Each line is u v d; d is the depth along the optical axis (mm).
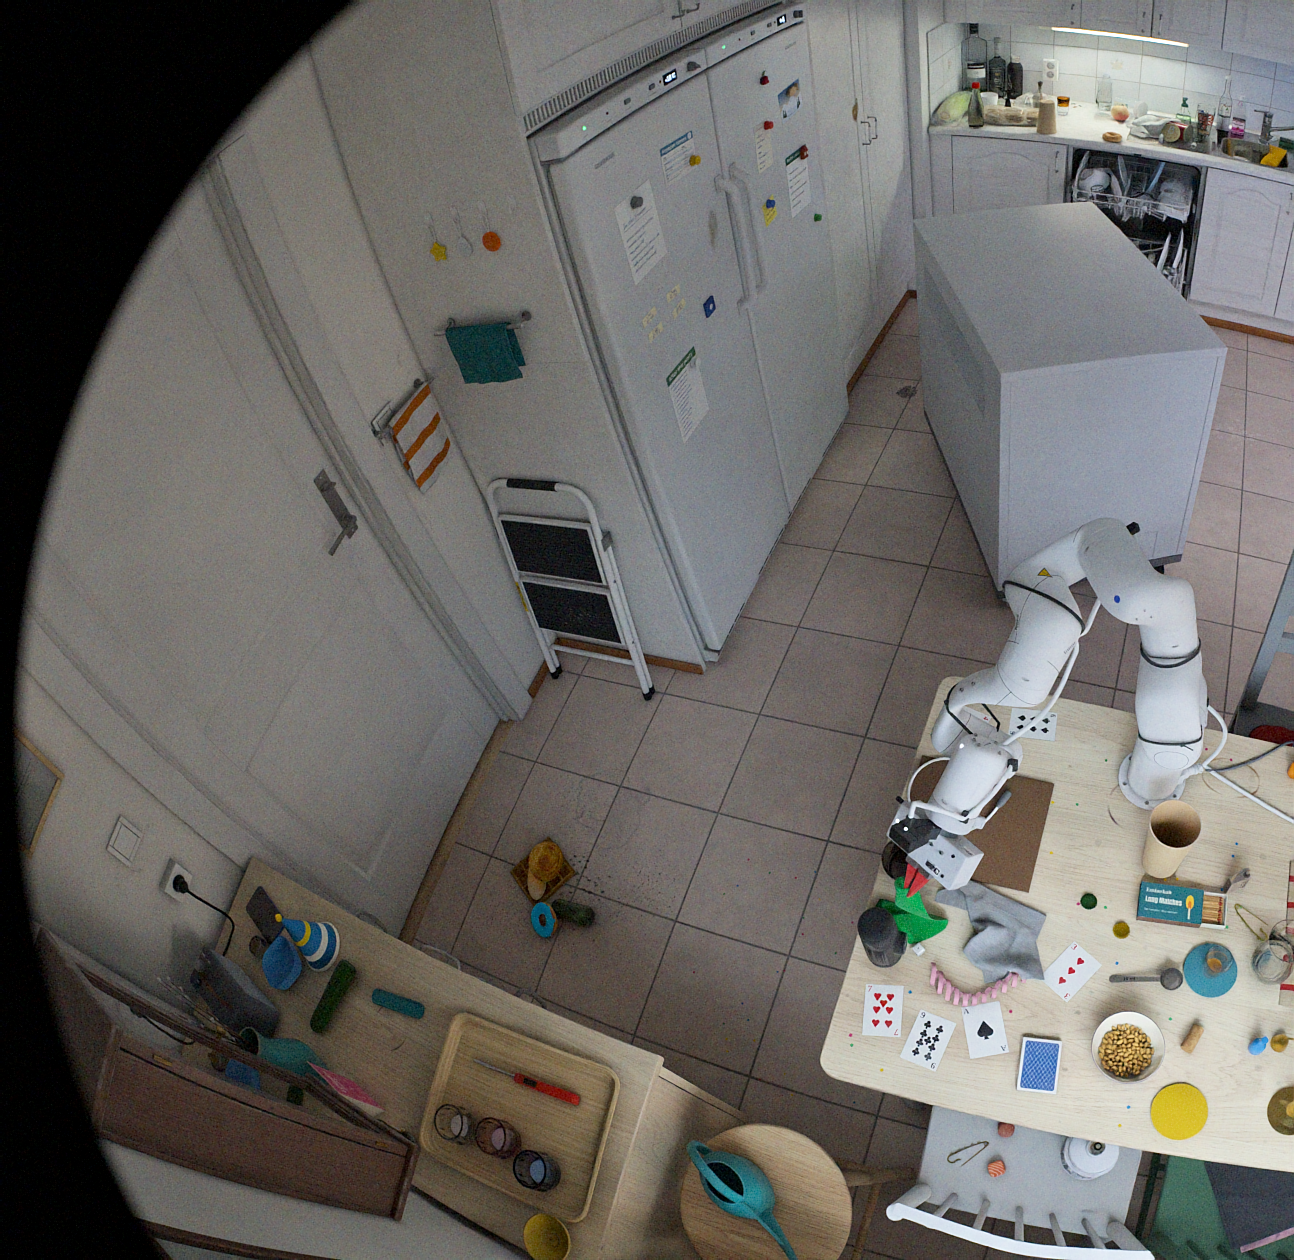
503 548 2250
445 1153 1175
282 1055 1098
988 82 3315
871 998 1417
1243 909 1492
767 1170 1363
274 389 1334
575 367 1687
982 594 2825
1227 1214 1448
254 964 1326
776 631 2756
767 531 2733
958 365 2389
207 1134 566
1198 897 1483
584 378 1713
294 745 1679
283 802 1666
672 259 1741
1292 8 2379
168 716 1235
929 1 2592
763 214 2078
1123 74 3129
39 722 813
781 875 2328
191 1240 370
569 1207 1152
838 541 2959
